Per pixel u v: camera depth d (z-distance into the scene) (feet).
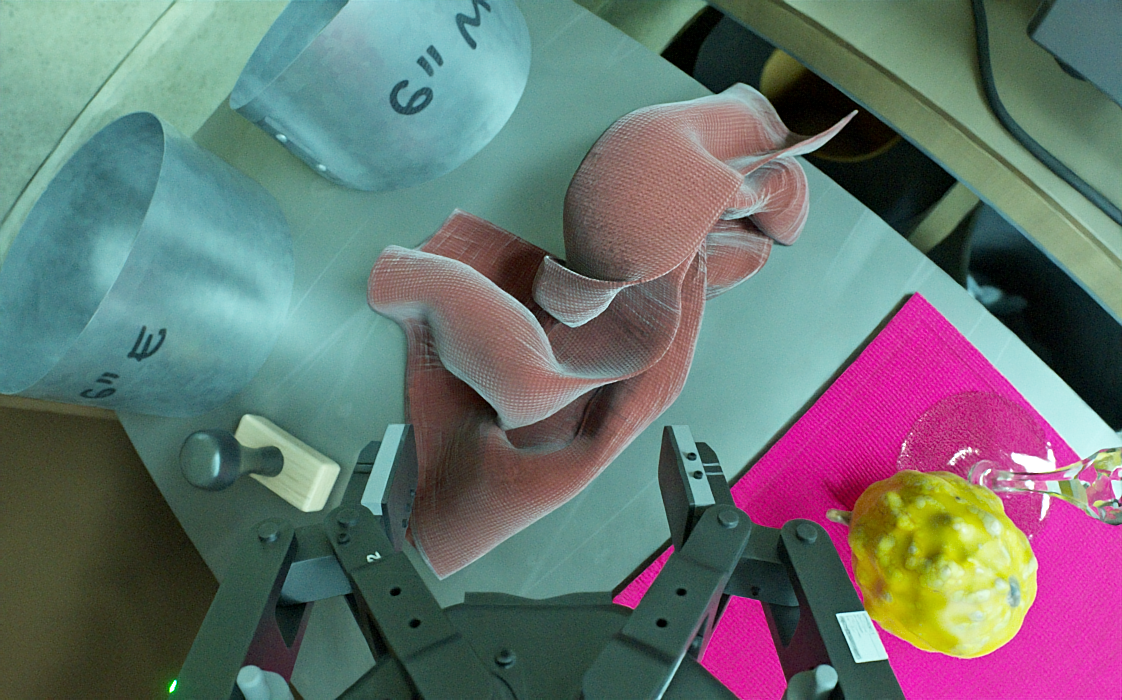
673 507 0.549
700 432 0.878
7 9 0.853
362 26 0.772
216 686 0.319
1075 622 0.692
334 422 1.002
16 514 1.134
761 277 0.902
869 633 0.364
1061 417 0.765
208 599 1.464
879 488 0.717
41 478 1.280
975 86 0.756
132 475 1.594
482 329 0.793
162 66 1.196
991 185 0.796
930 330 0.820
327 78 0.812
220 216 0.890
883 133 2.833
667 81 0.996
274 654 0.386
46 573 1.092
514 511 0.819
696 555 0.435
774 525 0.818
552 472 0.807
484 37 0.932
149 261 0.750
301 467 0.927
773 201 0.851
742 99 0.906
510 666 0.354
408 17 0.807
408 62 0.852
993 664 0.710
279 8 1.323
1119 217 0.664
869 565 0.654
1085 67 0.652
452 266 0.842
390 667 0.349
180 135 0.877
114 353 0.762
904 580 0.595
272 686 0.349
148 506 1.553
